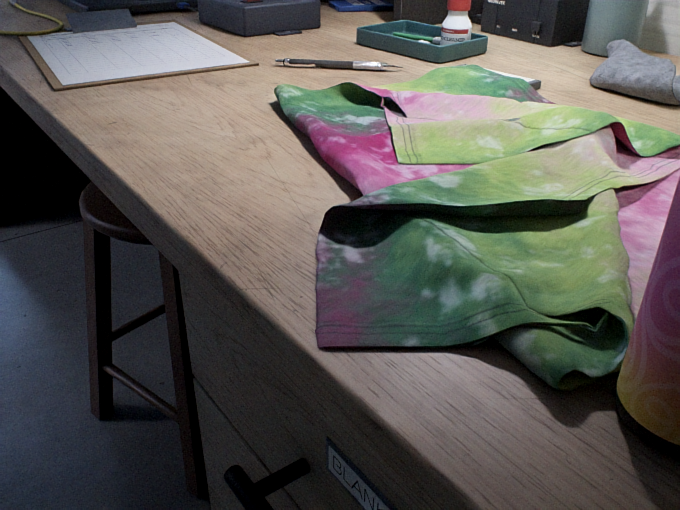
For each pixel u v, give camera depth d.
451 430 0.251
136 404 1.335
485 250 0.359
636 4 0.783
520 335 0.286
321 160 0.496
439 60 0.768
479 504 0.221
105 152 0.506
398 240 0.364
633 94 0.654
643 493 0.225
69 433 1.261
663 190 0.449
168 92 0.653
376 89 0.603
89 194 1.053
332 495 0.357
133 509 1.109
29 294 1.685
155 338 1.530
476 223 0.391
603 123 0.474
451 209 0.381
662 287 0.222
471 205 0.380
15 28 0.942
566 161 0.461
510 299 0.301
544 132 0.506
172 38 0.863
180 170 0.476
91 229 1.085
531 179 0.439
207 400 0.501
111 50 0.798
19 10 1.079
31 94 0.645
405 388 0.272
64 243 1.927
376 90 0.600
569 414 0.260
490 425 0.254
